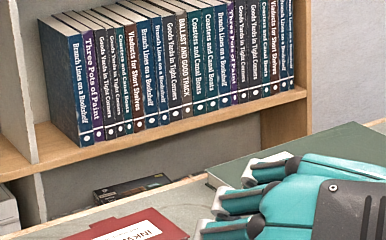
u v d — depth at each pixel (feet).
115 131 6.850
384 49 9.067
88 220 2.821
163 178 7.699
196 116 7.204
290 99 7.563
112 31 6.574
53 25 6.717
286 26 7.395
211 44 7.062
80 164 7.610
